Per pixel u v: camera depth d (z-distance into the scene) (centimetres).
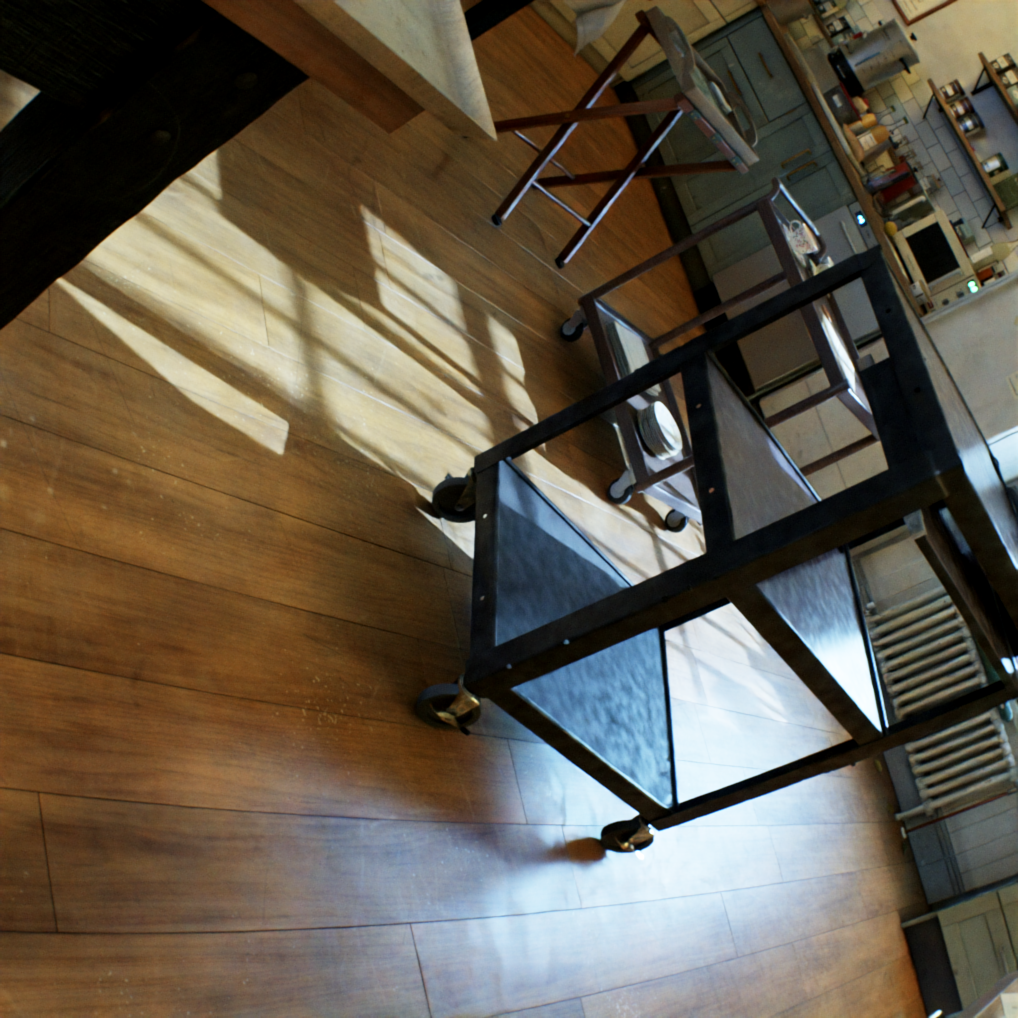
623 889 249.0
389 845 190.7
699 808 234.6
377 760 198.1
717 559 184.3
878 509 171.5
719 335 216.9
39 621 148.8
